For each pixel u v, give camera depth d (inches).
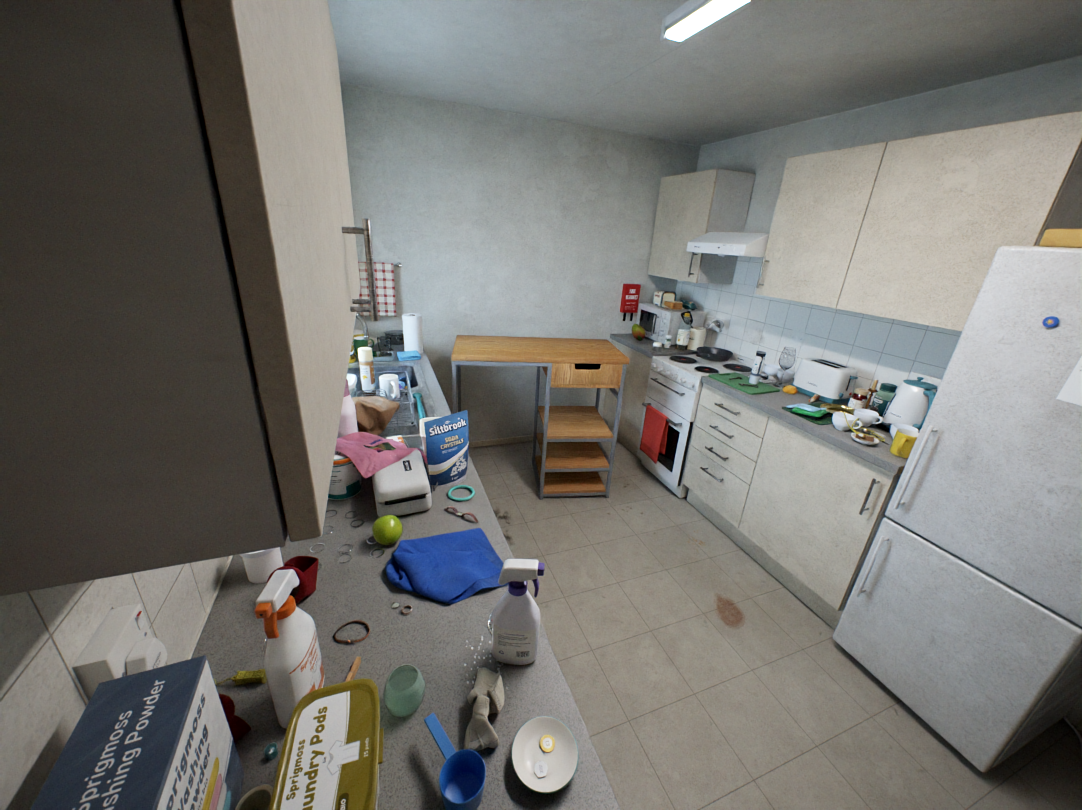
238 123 7.16
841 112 88.73
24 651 16.67
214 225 7.48
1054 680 49.86
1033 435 49.10
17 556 8.20
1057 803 54.92
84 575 8.75
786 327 104.48
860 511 67.77
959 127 71.40
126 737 16.56
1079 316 45.16
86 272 7.09
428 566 37.11
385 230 104.45
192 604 30.29
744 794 53.67
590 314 133.59
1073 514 46.69
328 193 19.97
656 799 52.61
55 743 17.74
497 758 24.68
